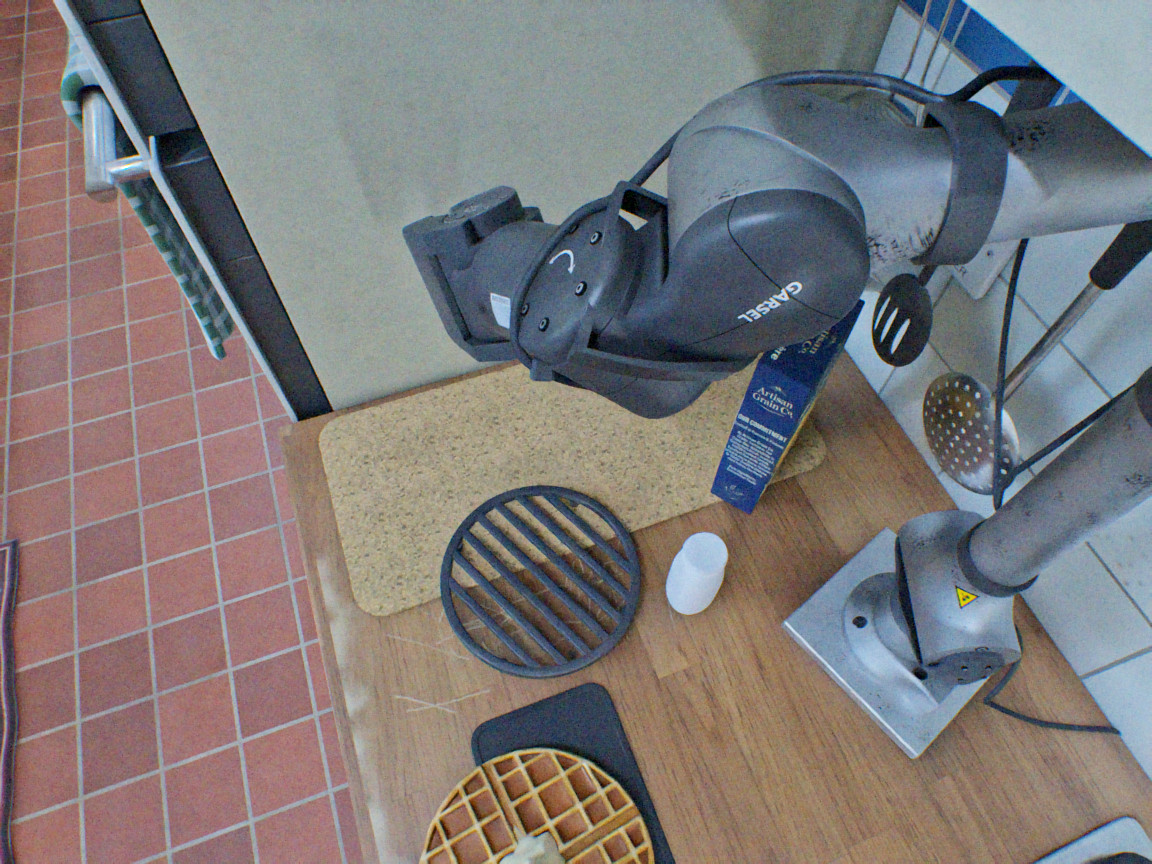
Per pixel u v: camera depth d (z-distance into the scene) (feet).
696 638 2.120
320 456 2.418
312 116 1.649
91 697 4.861
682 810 1.883
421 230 1.342
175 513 5.583
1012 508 1.452
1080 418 1.815
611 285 0.869
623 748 1.953
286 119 1.633
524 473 2.379
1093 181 0.714
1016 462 1.786
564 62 1.765
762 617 2.156
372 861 1.811
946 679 1.748
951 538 1.740
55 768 4.627
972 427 1.858
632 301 0.887
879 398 2.577
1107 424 1.191
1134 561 1.786
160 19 1.384
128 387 6.191
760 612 2.164
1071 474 1.276
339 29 1.518
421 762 1.934
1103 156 0.704
